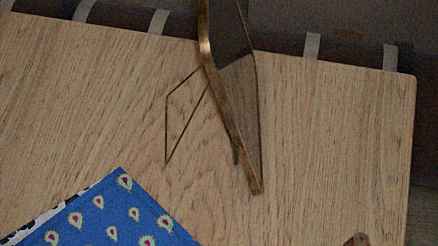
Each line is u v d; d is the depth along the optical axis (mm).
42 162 974
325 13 1538
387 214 946
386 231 935
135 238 921
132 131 998
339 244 925
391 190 962
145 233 924
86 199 945
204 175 968
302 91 1032
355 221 940
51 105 1015
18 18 1085
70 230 925
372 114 1015
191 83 1035
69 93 1025
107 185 954
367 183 966
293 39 1385
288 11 1549
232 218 940
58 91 1026
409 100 1027
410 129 1005
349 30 1559
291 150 987
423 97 1331
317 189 961
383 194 959
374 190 961
